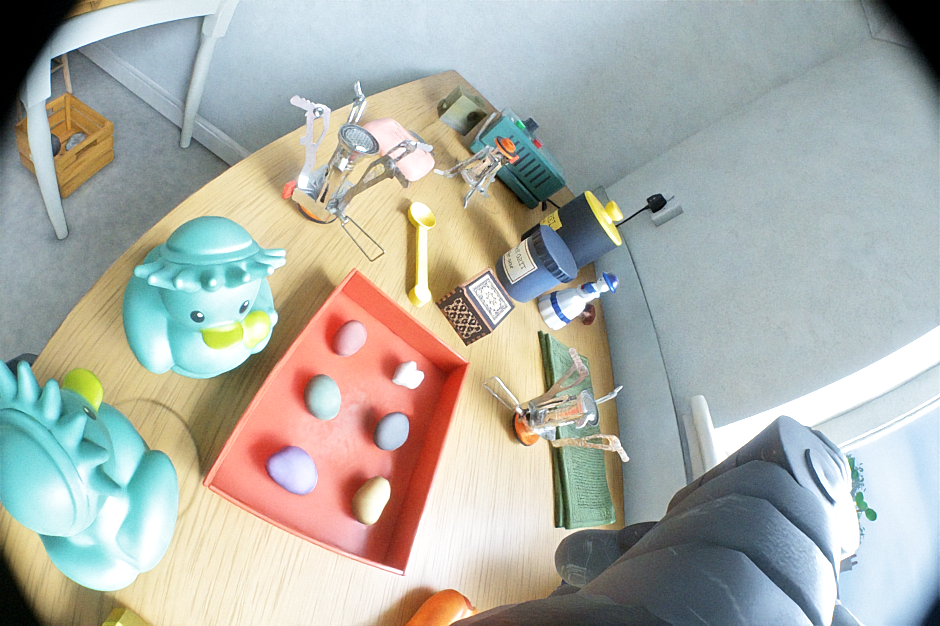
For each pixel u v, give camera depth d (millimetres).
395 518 180
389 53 719
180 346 100
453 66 747
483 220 432
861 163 298
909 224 204
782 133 492
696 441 393
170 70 636
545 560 257
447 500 216
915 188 191
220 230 85
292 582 121
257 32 612
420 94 480
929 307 164
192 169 869
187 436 116
